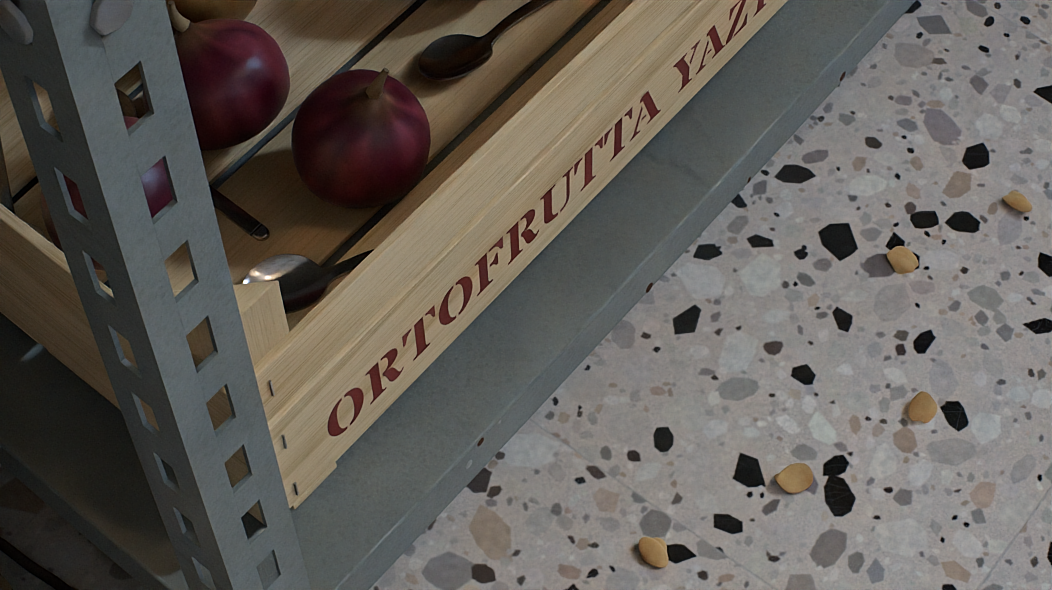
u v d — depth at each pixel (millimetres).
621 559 952
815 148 1093
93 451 852
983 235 1058
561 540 958
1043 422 990
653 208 921
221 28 903
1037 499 965
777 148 973
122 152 517
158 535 828
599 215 920
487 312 890
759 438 989
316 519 832
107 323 599
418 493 838
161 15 498
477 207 816
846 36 981
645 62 877
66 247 575
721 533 959
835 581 942
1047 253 1050
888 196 1074
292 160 932
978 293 1036
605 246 910
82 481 843
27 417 862
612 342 1023
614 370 1013
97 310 597
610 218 919
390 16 983
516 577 947
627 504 969
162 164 869
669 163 936
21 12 471
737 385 1007
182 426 625
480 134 939
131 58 497
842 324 1026
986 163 1086
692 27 900
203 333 722
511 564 951
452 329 862
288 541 741
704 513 965
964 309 1030
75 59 478
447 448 851
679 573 947
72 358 852
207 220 571
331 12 986
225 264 593
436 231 796
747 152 940
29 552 958
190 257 576
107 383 839
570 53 967
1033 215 1065
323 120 874
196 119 894
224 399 740
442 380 870
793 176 1082
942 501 966
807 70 968
